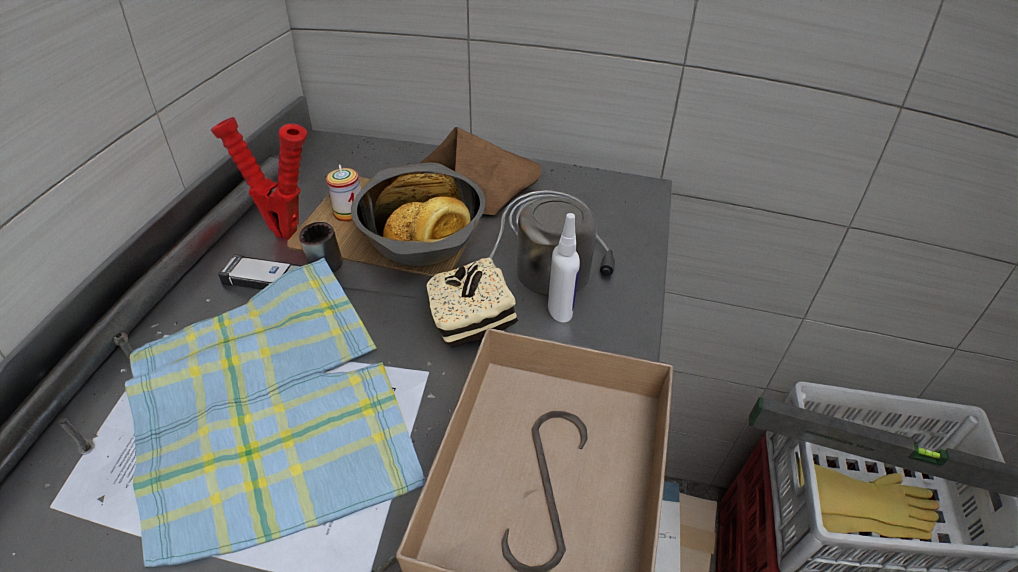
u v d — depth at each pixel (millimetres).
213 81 686
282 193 631
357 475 446
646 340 567
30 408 450
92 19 488
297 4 792
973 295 797
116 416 485
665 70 723
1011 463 1016
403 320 585
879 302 863
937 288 811
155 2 560
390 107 876
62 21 455
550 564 391
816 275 867
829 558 793
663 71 725
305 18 805
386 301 605
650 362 481
